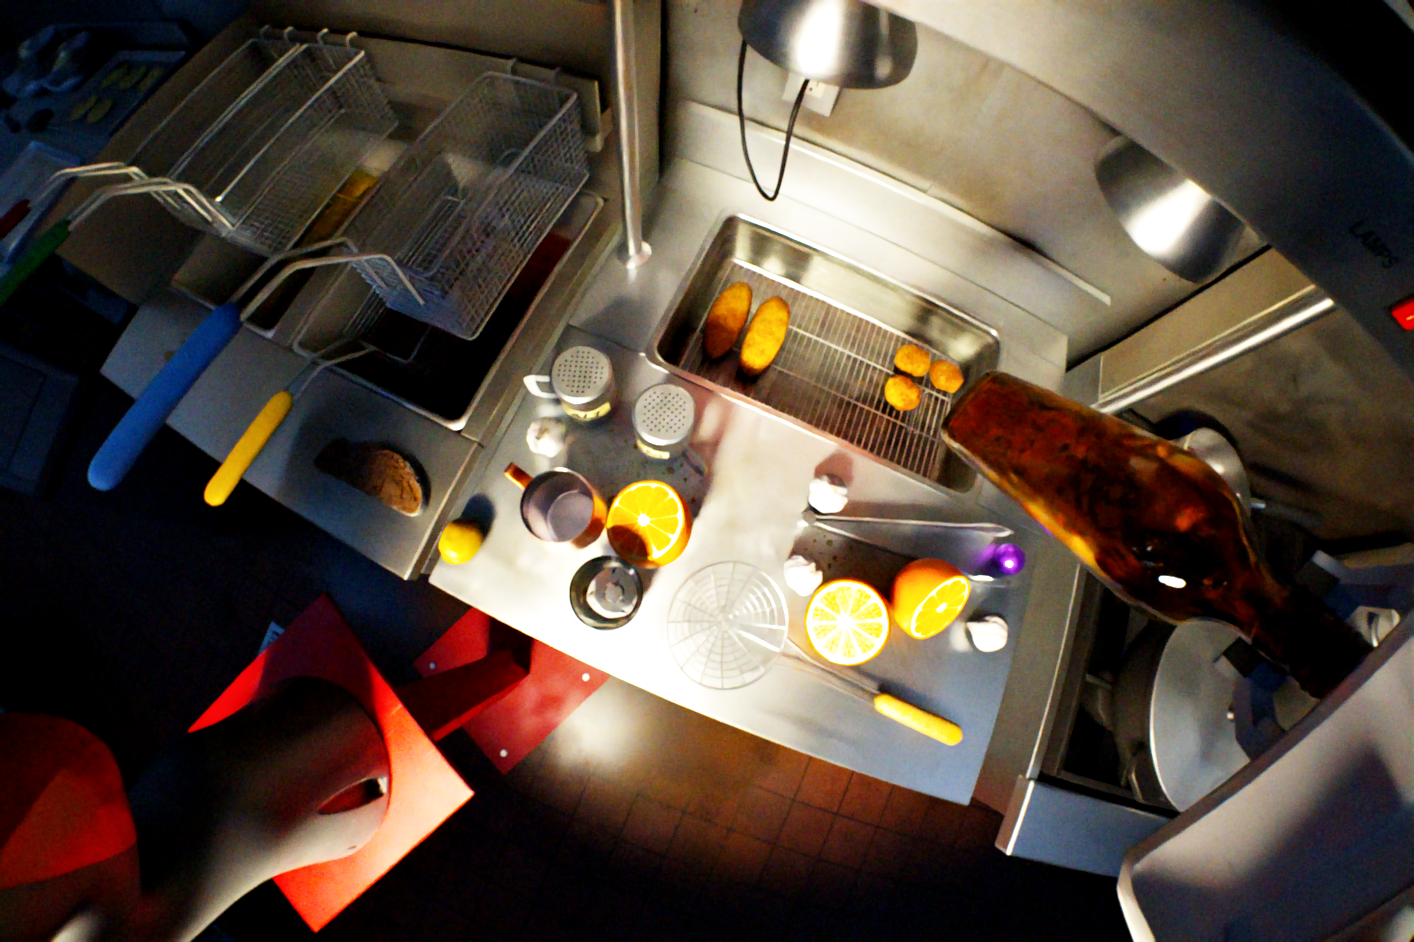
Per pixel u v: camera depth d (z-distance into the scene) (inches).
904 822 51.29
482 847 47.06
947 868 49.89
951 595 20.56
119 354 22.94
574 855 47.84
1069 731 20.84
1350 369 15.12
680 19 21.37
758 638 22.21
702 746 52.34
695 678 21.53
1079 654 22.36
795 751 52.90
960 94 19.45
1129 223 11.17
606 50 19.69
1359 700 2.91
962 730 21.68
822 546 23.59
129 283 22.64
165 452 43.39
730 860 49.01
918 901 48.60
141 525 51.78
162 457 43.07
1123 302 24.99
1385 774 2.35
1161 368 22.68
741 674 21.24
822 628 20.48
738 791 51.25
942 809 51.92
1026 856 19.44
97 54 29.83
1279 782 3.33
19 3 25.79
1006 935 47.46
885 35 10.51
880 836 50.70
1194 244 10.26
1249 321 17.06
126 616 48.29
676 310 26.57
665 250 27.39
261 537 53.59
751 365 28.35
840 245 28.58
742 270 31.87
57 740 7.09
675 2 20.53
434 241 23.76
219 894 10.31
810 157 25.79
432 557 23.34
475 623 53.28
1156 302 23.61
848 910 47.98
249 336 24.02
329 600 21.44
